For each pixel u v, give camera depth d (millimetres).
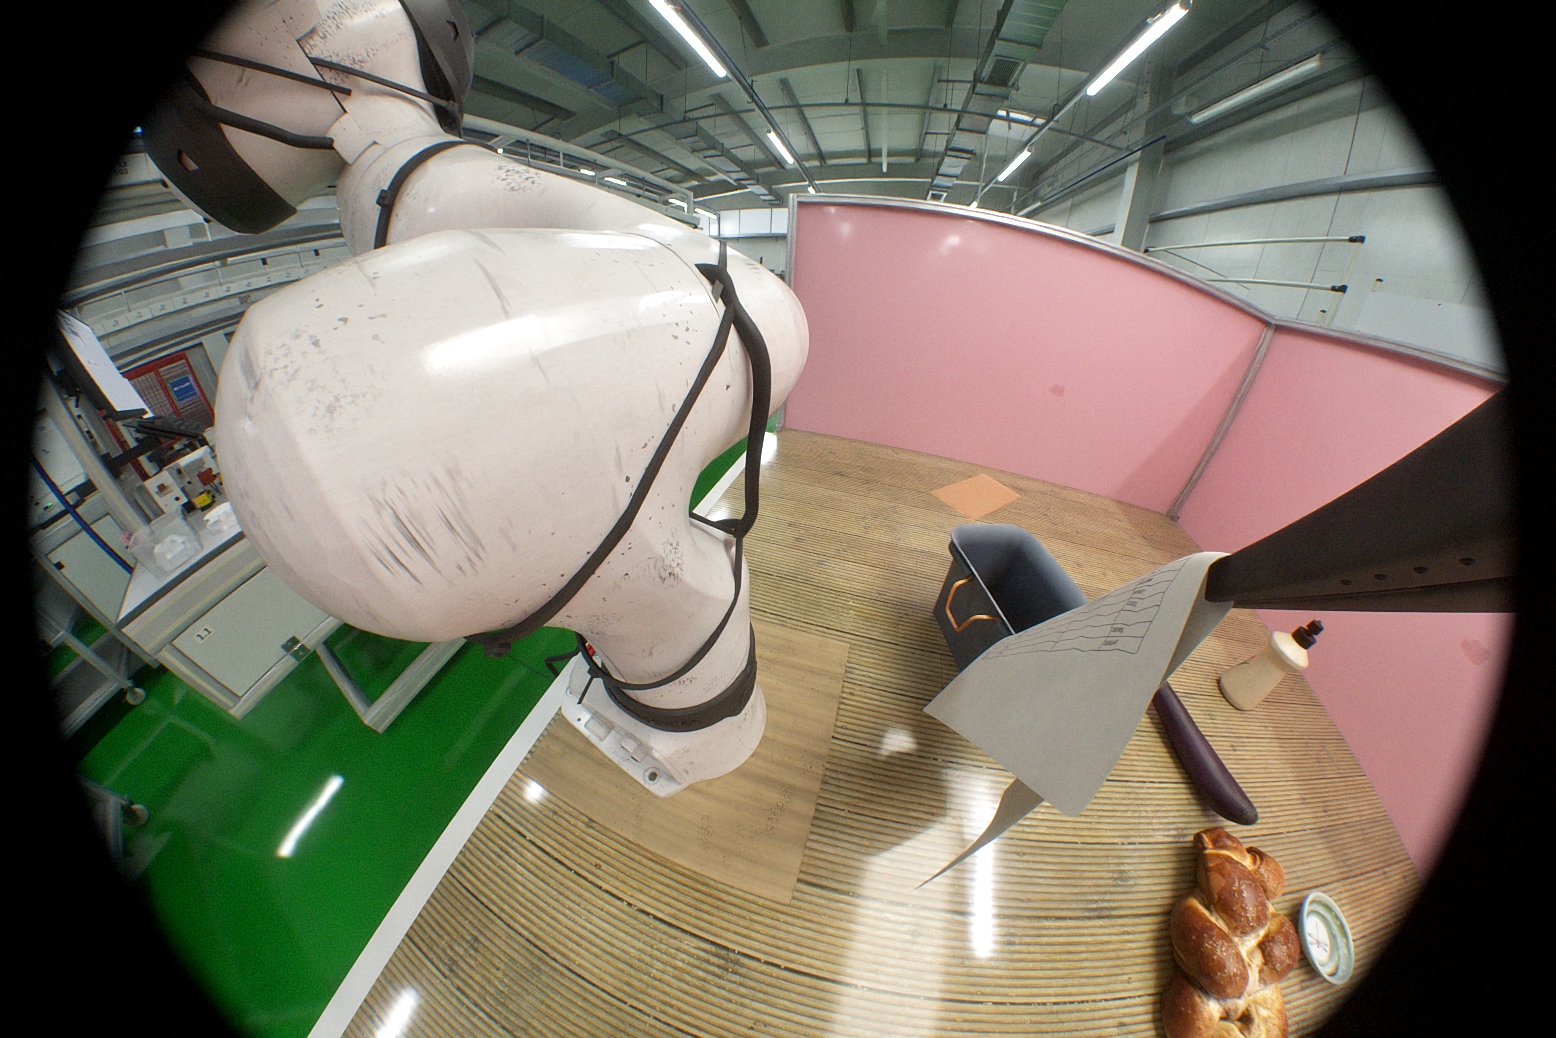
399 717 810
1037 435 768
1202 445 586
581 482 70
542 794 244
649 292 79
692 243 114
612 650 153
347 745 666
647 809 244
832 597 478
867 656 400
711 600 151
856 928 177
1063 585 320
